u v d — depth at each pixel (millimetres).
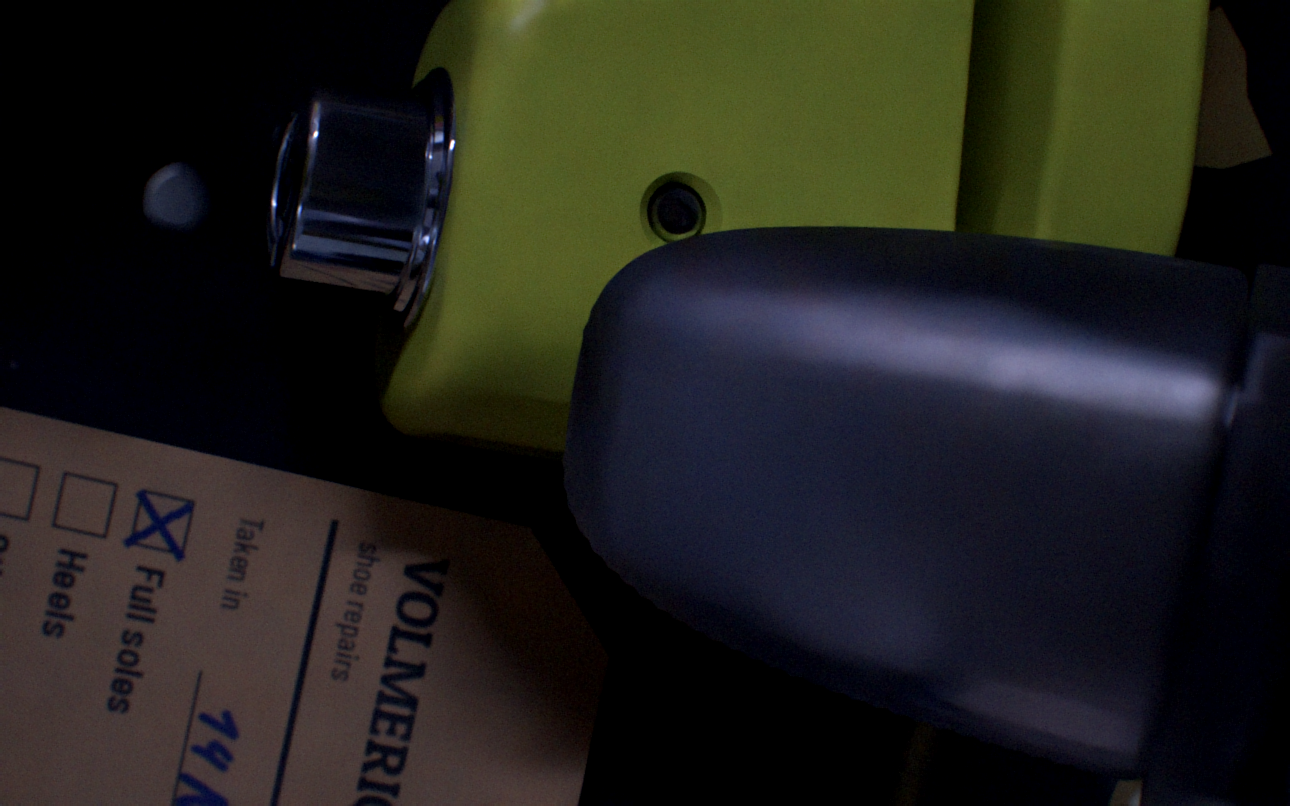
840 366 139
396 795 242
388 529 242
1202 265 146
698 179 220
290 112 227
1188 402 135
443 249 219
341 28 242
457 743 244
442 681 243
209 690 237
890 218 224
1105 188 233
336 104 220
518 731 245
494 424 220
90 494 235
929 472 138
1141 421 135
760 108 222
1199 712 139
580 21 219
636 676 250
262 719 239
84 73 236
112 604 235
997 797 260
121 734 235
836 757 255
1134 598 136
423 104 224
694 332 142
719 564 143
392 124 221
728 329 142
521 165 216
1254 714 141
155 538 236
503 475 246
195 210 238
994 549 137
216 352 239
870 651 141
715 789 252
